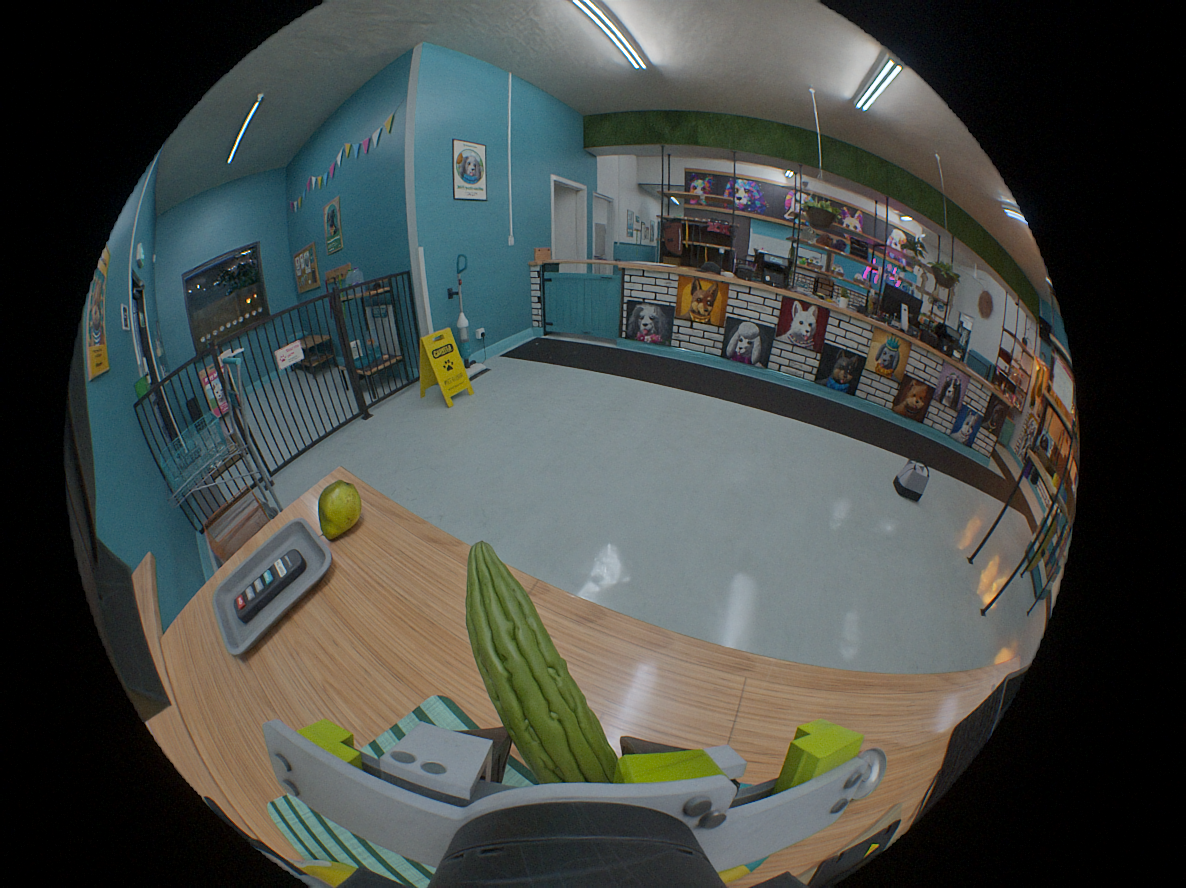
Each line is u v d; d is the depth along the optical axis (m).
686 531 1.397
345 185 1.982
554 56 1.481
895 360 2.009
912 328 1.934
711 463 1.803
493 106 1.905
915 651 0.629
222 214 1.592
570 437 2.034
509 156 2.417
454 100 1.546
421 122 1.460
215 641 0.192
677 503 1.547
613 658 0.280
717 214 5.198
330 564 0.329
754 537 1.336
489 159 2.248
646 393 2.552
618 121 2.992
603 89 2.232
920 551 1.048
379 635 0.282
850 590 1.005
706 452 1.892
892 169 1.456
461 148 1.918
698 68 1.419
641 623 0.312
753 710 0.212
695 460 1.829
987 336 2.235
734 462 1.806
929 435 2.039
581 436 2.042
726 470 1.747
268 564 0.324
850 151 1.730
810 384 2.663
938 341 1.726
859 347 2.211
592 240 4.591
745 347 2.835
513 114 2.159
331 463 1.812
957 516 1.151
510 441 2.003
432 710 0.222
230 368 2.733
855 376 2.348
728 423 2.178
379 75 1.108
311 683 0.211
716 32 0.717
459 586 0.349
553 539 1.381
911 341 1.804
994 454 1.715
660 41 1.074
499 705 0.100
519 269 3.290
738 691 0.233
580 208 4.066
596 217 6.961
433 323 2.501
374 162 1.735
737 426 2.146
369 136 1.577
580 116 3.066
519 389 2.622
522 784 0.171
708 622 1.022
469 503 1.558
